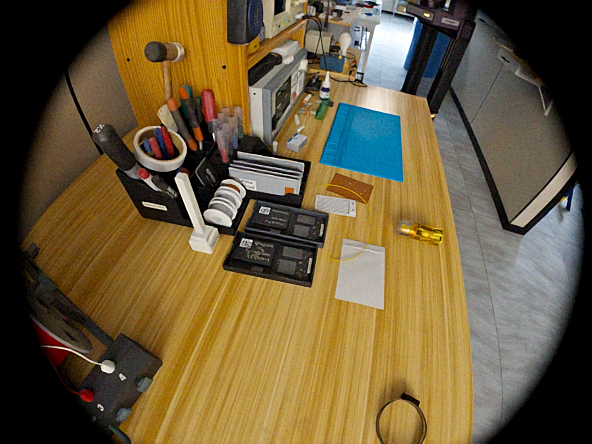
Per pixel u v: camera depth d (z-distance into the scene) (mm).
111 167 571
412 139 753
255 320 384
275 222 494
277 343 365
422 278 453
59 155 501
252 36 364
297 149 650
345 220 525
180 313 379
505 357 1066
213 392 317
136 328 357
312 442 291
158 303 385
